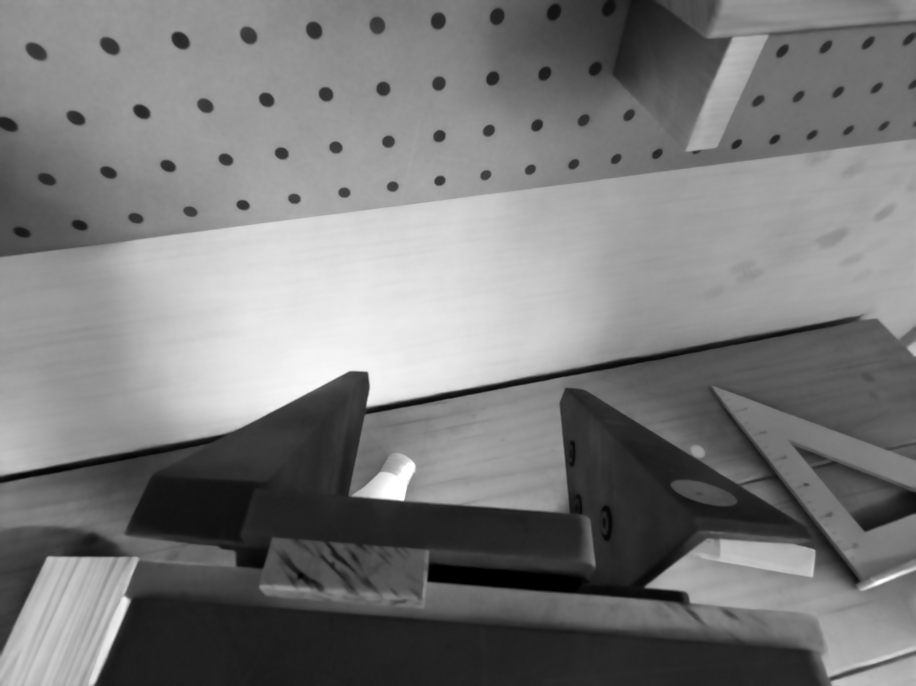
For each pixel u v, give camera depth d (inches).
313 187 9.96
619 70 9.24
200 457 3.54
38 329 12.33
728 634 2.79
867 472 16.41
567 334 17.63
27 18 6.97
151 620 2.67
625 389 18.64
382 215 11.99
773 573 14.67
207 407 16.26
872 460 16.56
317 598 2.77
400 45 8.30
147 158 8.80
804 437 17.13
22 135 8.08
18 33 7.07
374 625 2.71
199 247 11.54
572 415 6.41
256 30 7.69
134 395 15.01
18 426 14.93
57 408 14.70
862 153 13.97
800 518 15.69
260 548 2.98
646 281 16.28
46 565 13.92
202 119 8.51
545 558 2.82
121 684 2.49
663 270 16.04
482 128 9.79
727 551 14.83
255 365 15.18
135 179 9.04
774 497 16.10
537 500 15.97
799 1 5.58
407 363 16.84
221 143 8.89
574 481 6.06
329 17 7.77
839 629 13.78
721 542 15.01
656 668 2.65
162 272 11.85
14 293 11.39
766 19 5.66
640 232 14.44
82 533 15.20
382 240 12.57
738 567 14.77
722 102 7.30
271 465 3.47
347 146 9.45
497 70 8.98
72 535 15.16
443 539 2.86
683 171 13.02
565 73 9.30
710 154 11.56
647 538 3.85
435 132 9.63
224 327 13.67
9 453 15.82
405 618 2.74
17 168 8.45
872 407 18.25
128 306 12.40
